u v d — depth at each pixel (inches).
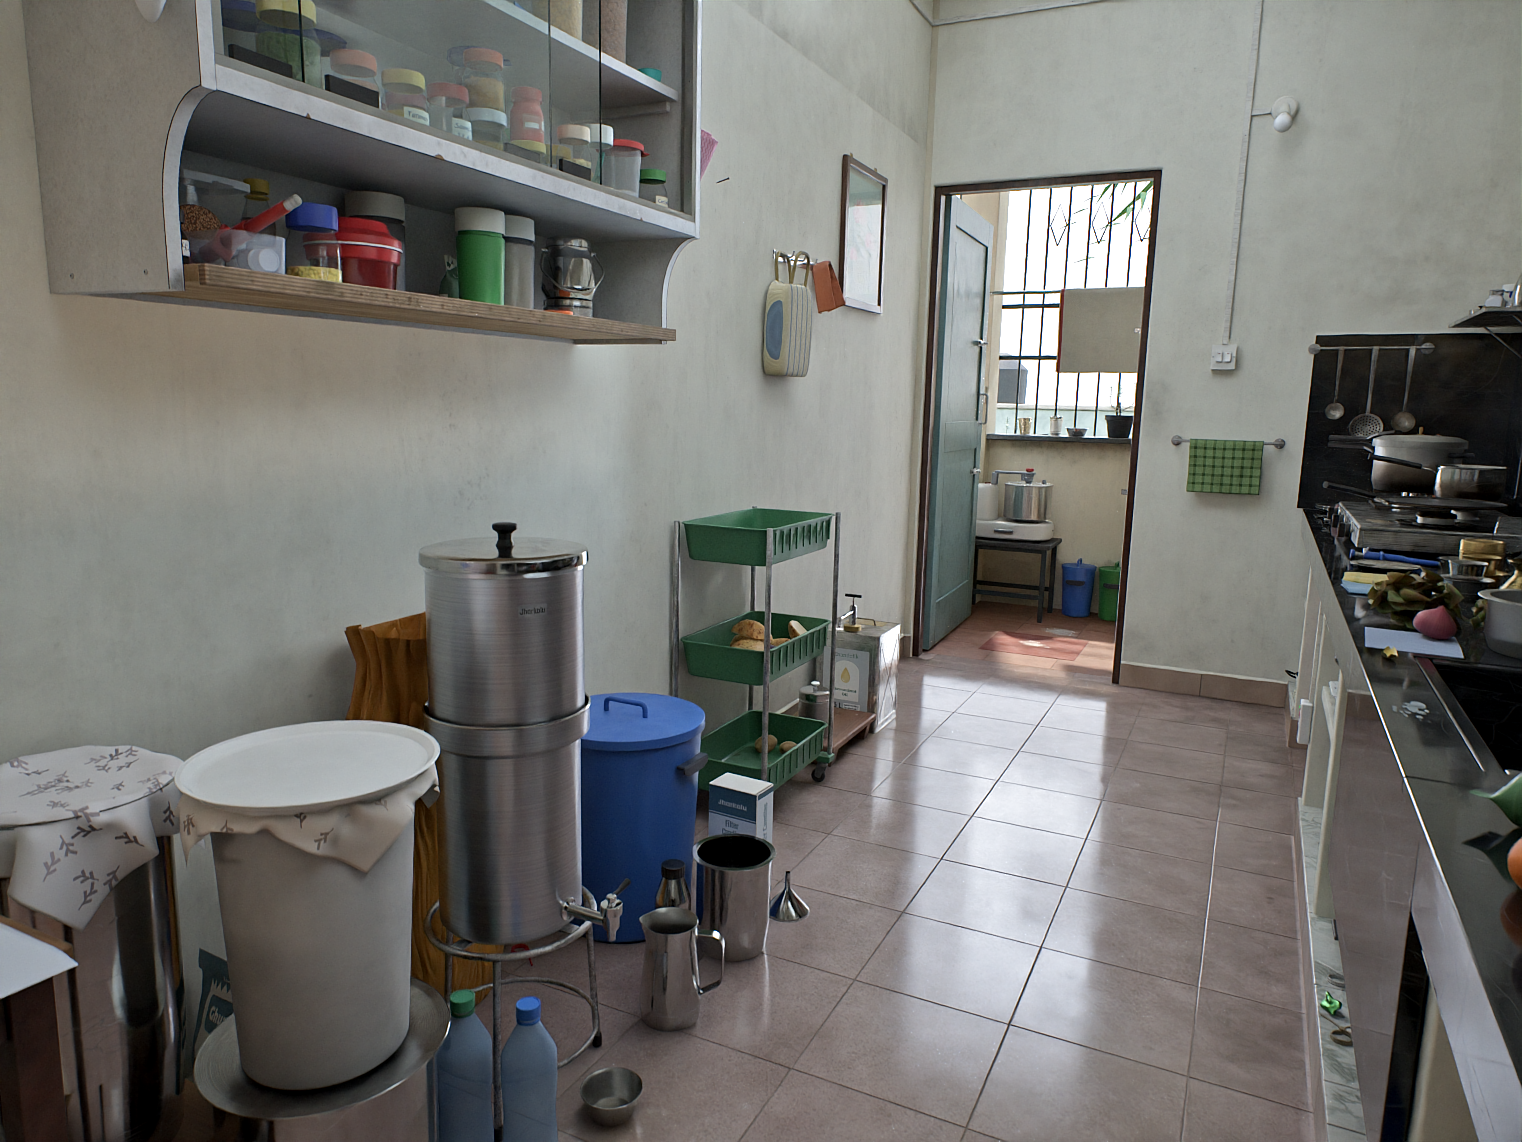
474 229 65.21
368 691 65.38
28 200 49.08
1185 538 158.81
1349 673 64.97
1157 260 155.13
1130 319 198.07
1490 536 94.85
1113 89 154.62
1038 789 120.47
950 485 191.54
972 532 211.09
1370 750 51.64
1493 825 35.97
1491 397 139.03
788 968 81.40
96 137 47.04
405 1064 47.80
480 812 60.31
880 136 149.18
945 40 164.57
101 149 47.00
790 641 107.53
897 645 144.66
